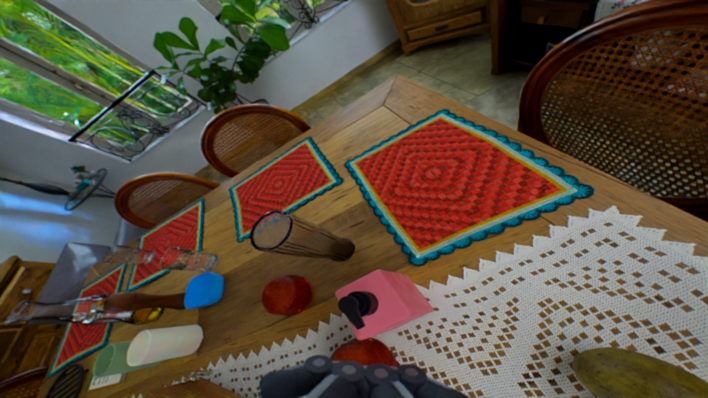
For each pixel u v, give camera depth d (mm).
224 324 540
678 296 262
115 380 593
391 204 498
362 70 2391
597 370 227
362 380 121
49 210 2167
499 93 1456
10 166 2126
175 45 1530
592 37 358
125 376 598
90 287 952
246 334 499
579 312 291
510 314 321
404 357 351
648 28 307
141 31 1662
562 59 413
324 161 678
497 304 331
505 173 421
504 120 1341
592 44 366
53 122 2032
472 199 423
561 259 325
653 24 300
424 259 411
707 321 245
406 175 519
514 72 1487
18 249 1835
